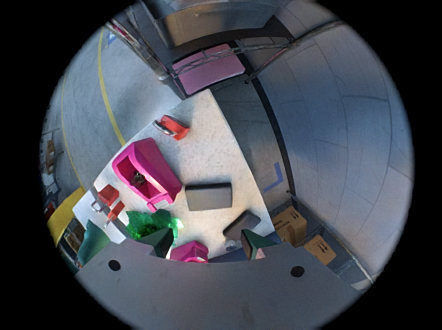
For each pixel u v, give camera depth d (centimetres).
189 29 11.5
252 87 71.5
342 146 31.5
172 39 12.6
